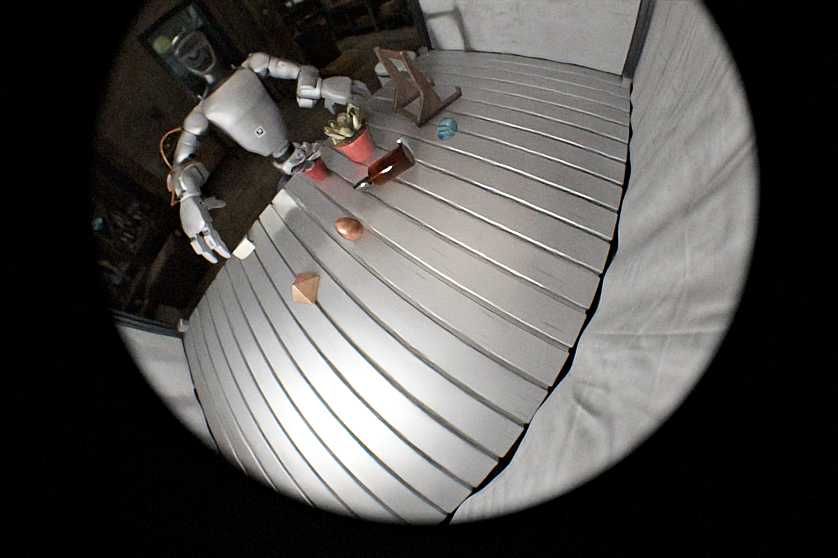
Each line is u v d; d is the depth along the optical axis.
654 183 0.210
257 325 0.374
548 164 0.405
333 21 4.281
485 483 0.494
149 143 1.933
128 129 1.623
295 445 0.224
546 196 0.371
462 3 0.618
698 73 0.137
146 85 1.665
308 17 3.800
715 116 0.104
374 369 0.286
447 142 0.512
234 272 0.478
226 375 0.315
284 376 0.301
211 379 0.312
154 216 1.516
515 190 0.396
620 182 0.336
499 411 0.219
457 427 0.212
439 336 0.295
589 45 0.489
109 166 1.528
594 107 0.449
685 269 0.108
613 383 0.121
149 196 2.140
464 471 0.171
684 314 0.086
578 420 0.122
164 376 0.256
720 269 0.072
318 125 2.413
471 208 0.402
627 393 0.097
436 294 0.334
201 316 0.423
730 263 0.065
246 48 2.668
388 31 3.950
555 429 0.137
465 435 0.210
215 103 0.485
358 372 0.288
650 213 0.208
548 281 0.294
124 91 1.431
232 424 0.245
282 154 0.748
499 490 0.127
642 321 0.131
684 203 0.141
